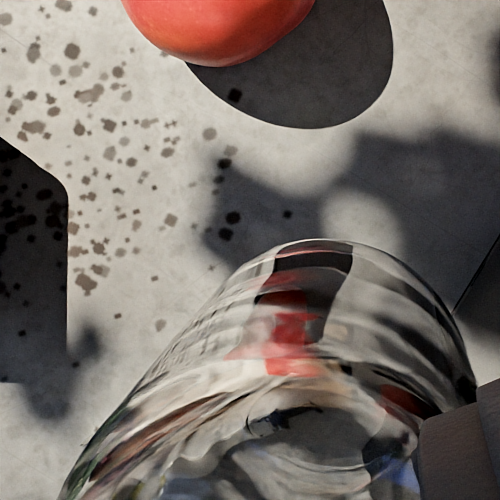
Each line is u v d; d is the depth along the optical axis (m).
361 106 0.260
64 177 0.262
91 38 0.258
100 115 0.260
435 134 0.261
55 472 0.271
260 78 0.259
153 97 0.260
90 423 0.269
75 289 0.265
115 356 0.267
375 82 0.259
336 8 0.257
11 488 0.271
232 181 0.262
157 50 0.258
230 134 0.261
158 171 0.262
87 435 0.269
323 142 0.261
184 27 0.218
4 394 0.268
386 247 0.264
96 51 0.259
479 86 0.259
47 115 0.260
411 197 0.263
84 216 0.263
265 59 0.259
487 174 0.262
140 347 0.267
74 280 0.265
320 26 0.258
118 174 0.262
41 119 0.260
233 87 0.259
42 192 0.262
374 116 0.260
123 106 0.260
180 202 0.263
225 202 0.263
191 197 0.263
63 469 0.270
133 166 0.261
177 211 0.263
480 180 0.262
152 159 0.262
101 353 0.267
